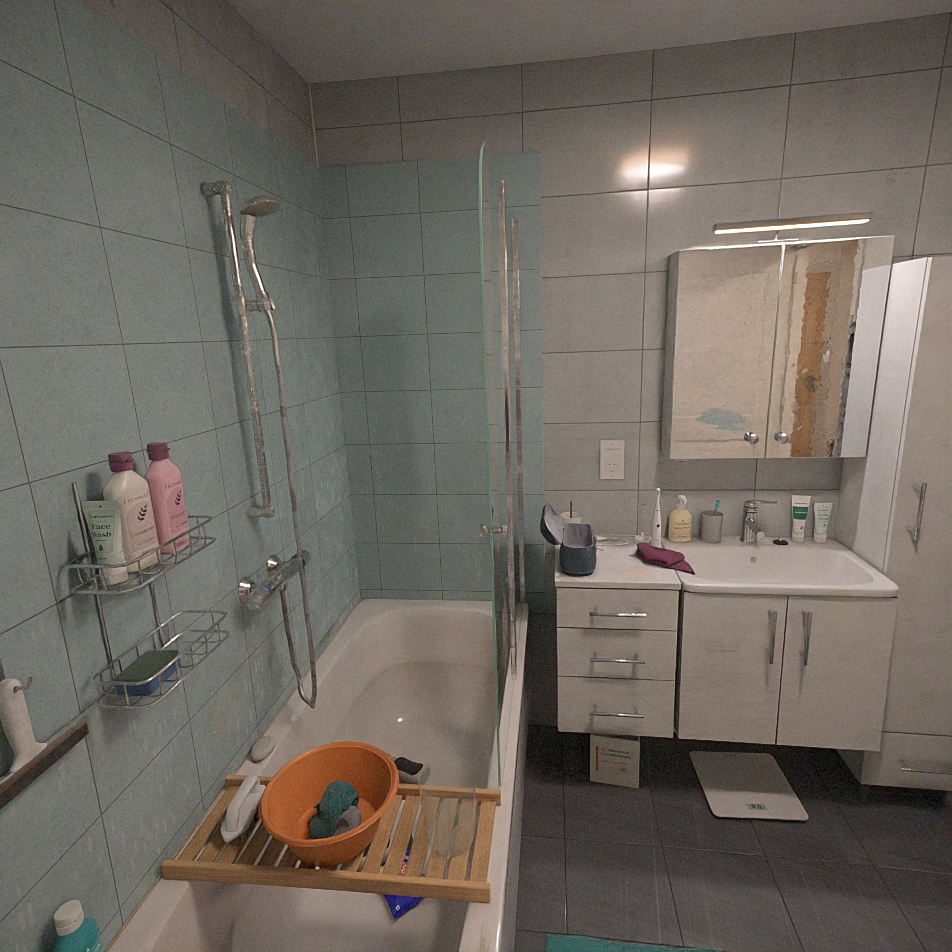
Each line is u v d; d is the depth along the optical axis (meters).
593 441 2.134
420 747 2.154
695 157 1.878
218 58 1.444
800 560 2.022
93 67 1.048
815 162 1.843
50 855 0.949
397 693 2.288
